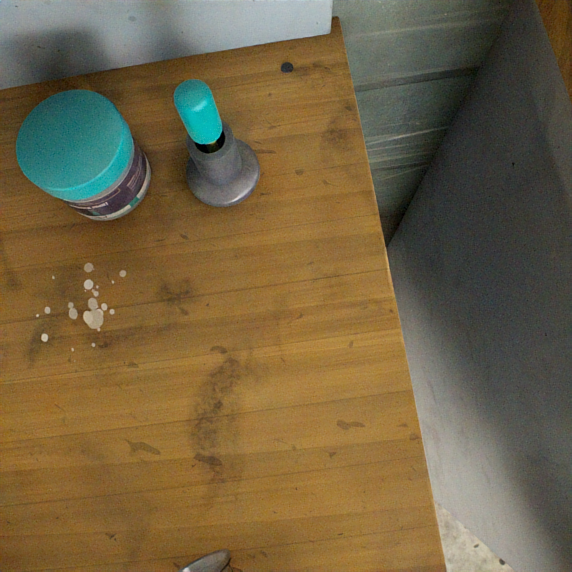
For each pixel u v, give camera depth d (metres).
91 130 0.293
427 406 0.888
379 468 0.293
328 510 0.289
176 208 0.344
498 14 0.399
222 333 0.320
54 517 0.297
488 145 0.472
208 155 0.297
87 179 0.285
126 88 0.373
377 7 0.375
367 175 0.341
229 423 0.305
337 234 0.332
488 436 0.587
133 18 0.329
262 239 0.334
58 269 0.339
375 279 0.322
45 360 0.323
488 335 0.543
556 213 0.368
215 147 0.305
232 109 0.362
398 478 0.291
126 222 0.344
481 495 0.643
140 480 0.300
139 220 0.344
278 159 0.349
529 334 0.442
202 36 0.355
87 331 0.326
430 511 0.285
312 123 0.354
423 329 0.839
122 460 0.303
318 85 0.362
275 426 0.303
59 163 0.289
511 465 0.526
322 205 0.338
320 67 0.366
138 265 0.336
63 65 0.363
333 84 0.361
